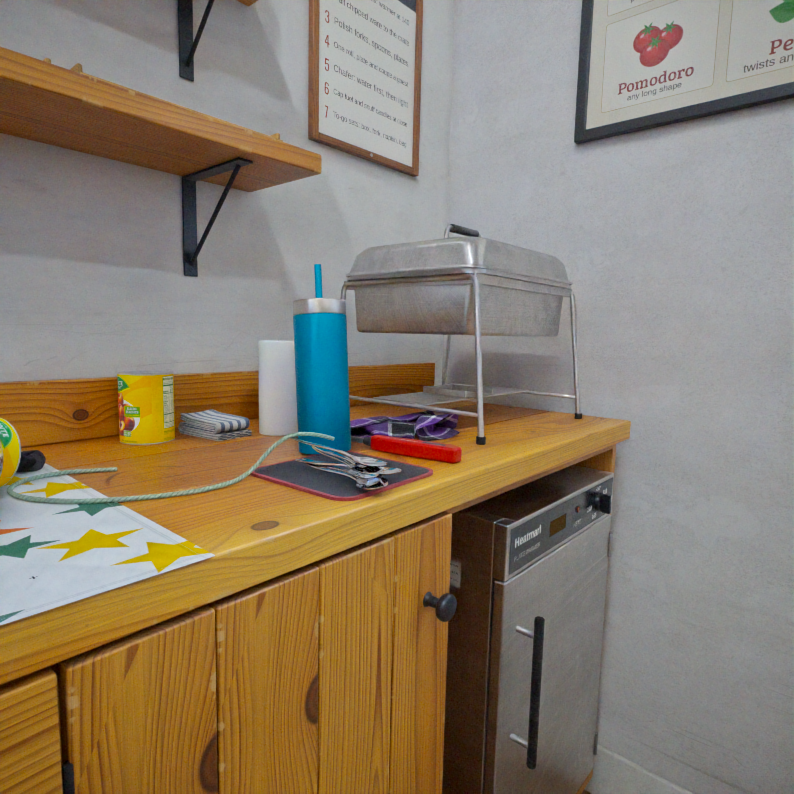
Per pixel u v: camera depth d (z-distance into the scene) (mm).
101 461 678
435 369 1465
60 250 774
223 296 972
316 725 508
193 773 414
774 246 976
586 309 1211
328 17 1078
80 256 794
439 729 670
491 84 1326
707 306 1053
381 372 1272
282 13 1008
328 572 501
